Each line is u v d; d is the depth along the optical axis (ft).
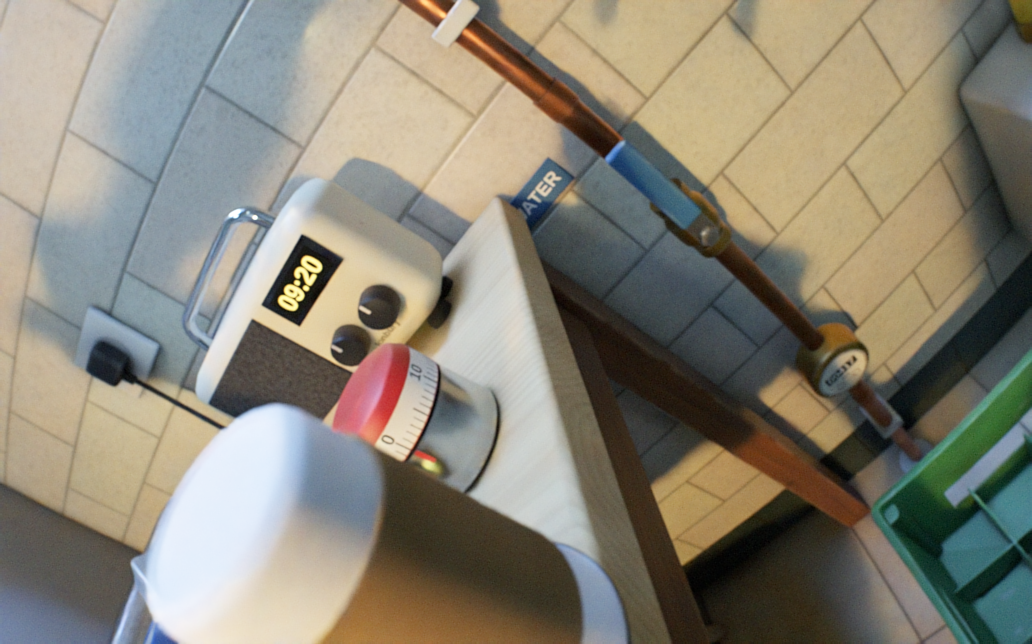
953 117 1.437
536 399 0.740
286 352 1.191
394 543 0.251
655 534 0.824
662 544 0.813
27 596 1.584
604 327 1.448
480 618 0.274
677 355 1.832
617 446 0.983
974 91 1.289
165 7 1.046
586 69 1.284
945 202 1.619
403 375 0.709
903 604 1.917
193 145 1.247
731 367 1.899
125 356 1.490
